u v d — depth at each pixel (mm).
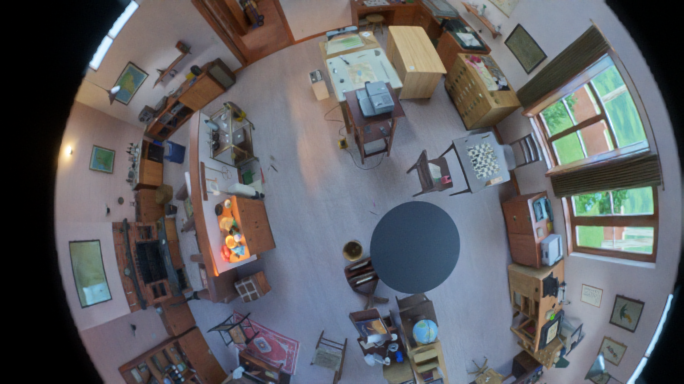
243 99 2761
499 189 2704
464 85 2190
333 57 1856
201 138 1775
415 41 2026
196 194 1642
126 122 1385
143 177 2026
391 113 1475
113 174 1214
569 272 1650
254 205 2350
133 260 1433
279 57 2797
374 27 2742
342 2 2063
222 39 1760
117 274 938
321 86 2403
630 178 480
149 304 1490
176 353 1745
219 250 1799
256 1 2861
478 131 2738
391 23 2581
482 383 2108
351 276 2571
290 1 1687
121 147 1381
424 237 1614
